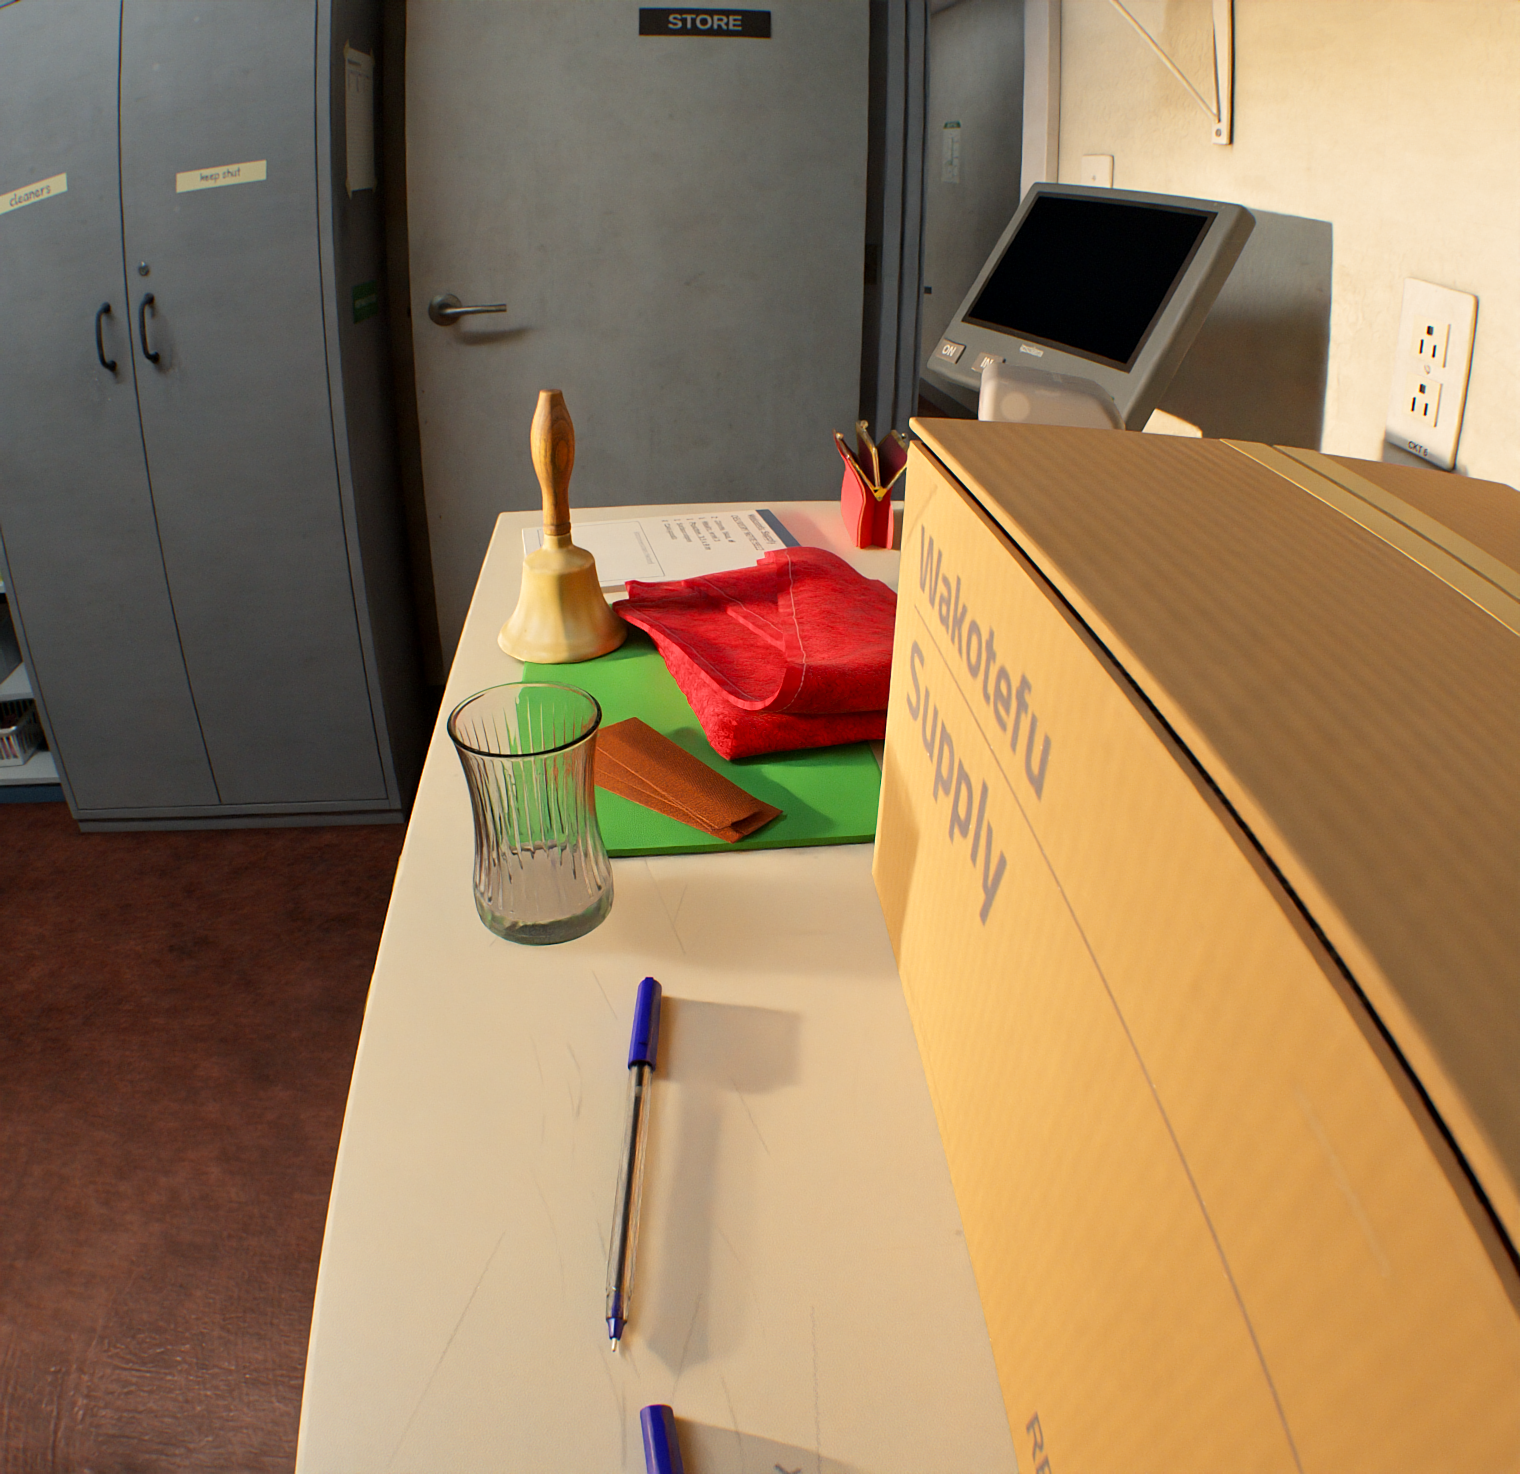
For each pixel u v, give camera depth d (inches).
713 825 18.06
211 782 75.49
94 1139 49.36
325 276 57.92
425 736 90.72
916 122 69.73
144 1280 41.68
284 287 57.80
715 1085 13.50
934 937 13.10
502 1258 10.89
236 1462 33.64
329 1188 49.14
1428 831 5.09
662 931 16.31
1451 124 16.19
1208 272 22.44
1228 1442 4.64
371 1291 10.27
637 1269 10.87
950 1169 11.97
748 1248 11.18
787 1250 11.15
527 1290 10.52
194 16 46.53
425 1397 9.10
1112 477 11.38
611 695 22.83
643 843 18.06
